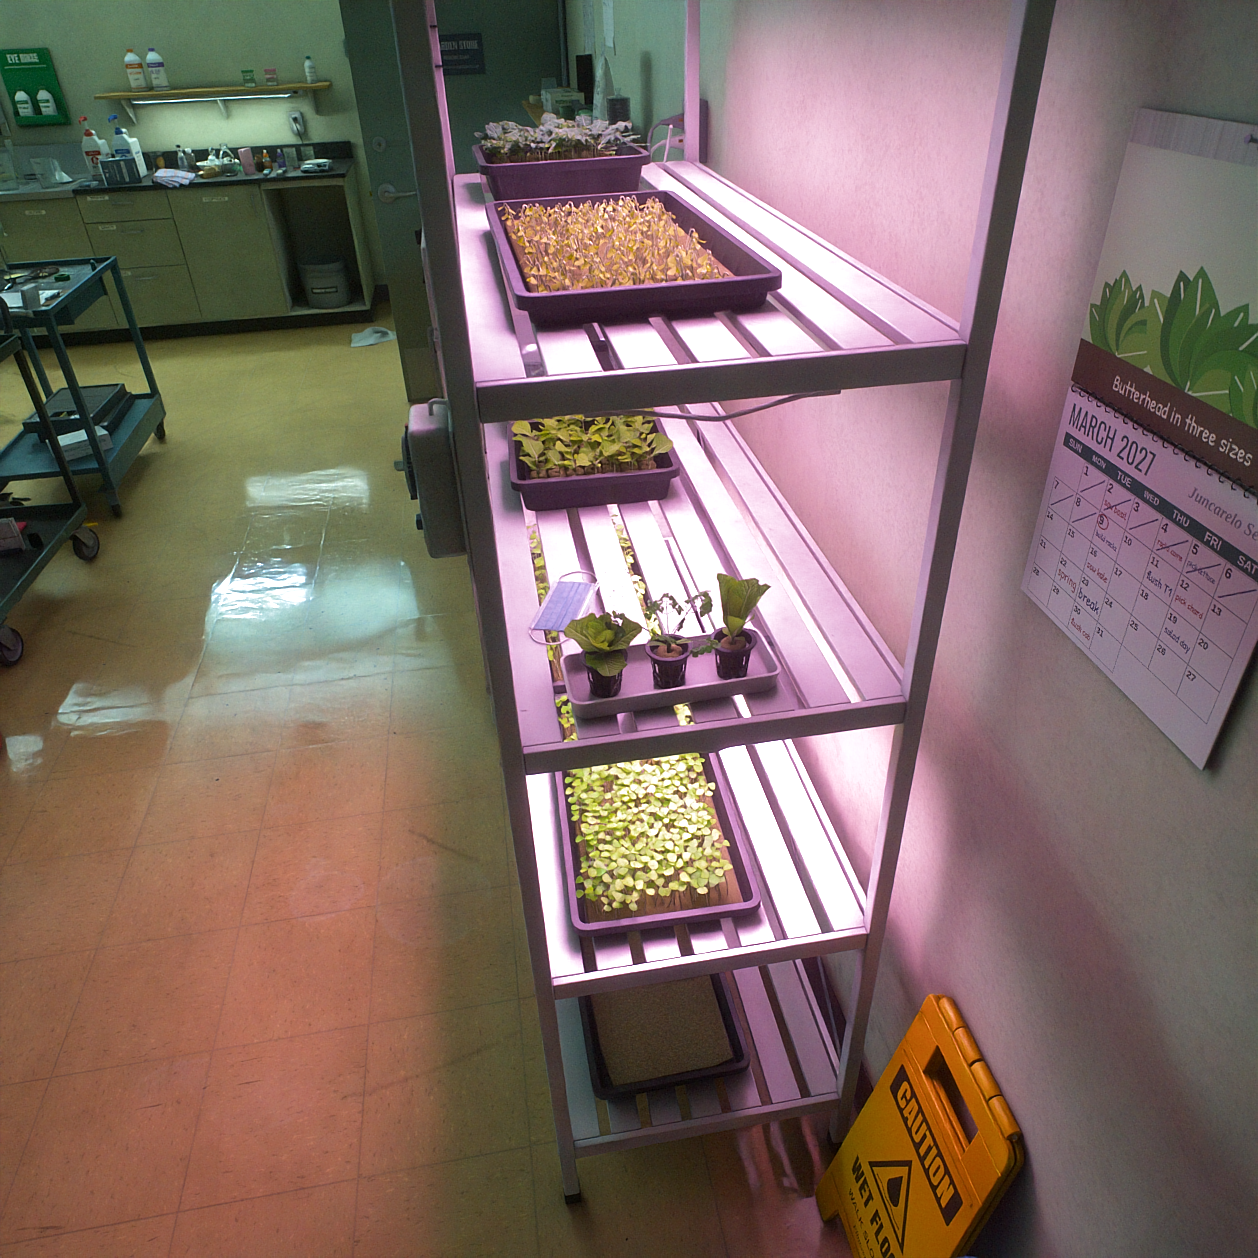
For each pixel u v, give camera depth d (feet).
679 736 3.502
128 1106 5.833
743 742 3.573
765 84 5.158
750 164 5.597
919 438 3.822
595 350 3.309
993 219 2.624
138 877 7.378
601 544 4.704
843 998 5.781
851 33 3.994
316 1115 5.747
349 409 15.784
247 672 9.613
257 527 12.298
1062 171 2.708
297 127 19.342
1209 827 2.438
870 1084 5.449
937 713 3.968
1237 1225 2.516
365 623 10.303
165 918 7.035
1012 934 3.554
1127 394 2.519
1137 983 2.822
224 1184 5.427
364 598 10.738
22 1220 5.300
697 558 4.556
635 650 3.810
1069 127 2.653
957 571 3.637
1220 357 2.187
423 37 2.169
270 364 17.921
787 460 5.584
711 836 4.639
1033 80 2.442
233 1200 5.352
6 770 8.481
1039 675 3.151
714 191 5.101
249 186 18.060
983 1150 3.790
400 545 11.761
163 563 11.576
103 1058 6.107
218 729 8.866
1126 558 2.601
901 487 4.050
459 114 13.663
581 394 2.712
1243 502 2.170
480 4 12.980
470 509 2.842
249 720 8.963
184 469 13.937
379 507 12.669
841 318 3.072
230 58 18.628
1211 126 2.136
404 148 13.783
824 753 5.563
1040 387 2.944
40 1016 6.379
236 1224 5.246
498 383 2.664
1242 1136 2.456
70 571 11.486
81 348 19.189
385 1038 6.159
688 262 3.344
